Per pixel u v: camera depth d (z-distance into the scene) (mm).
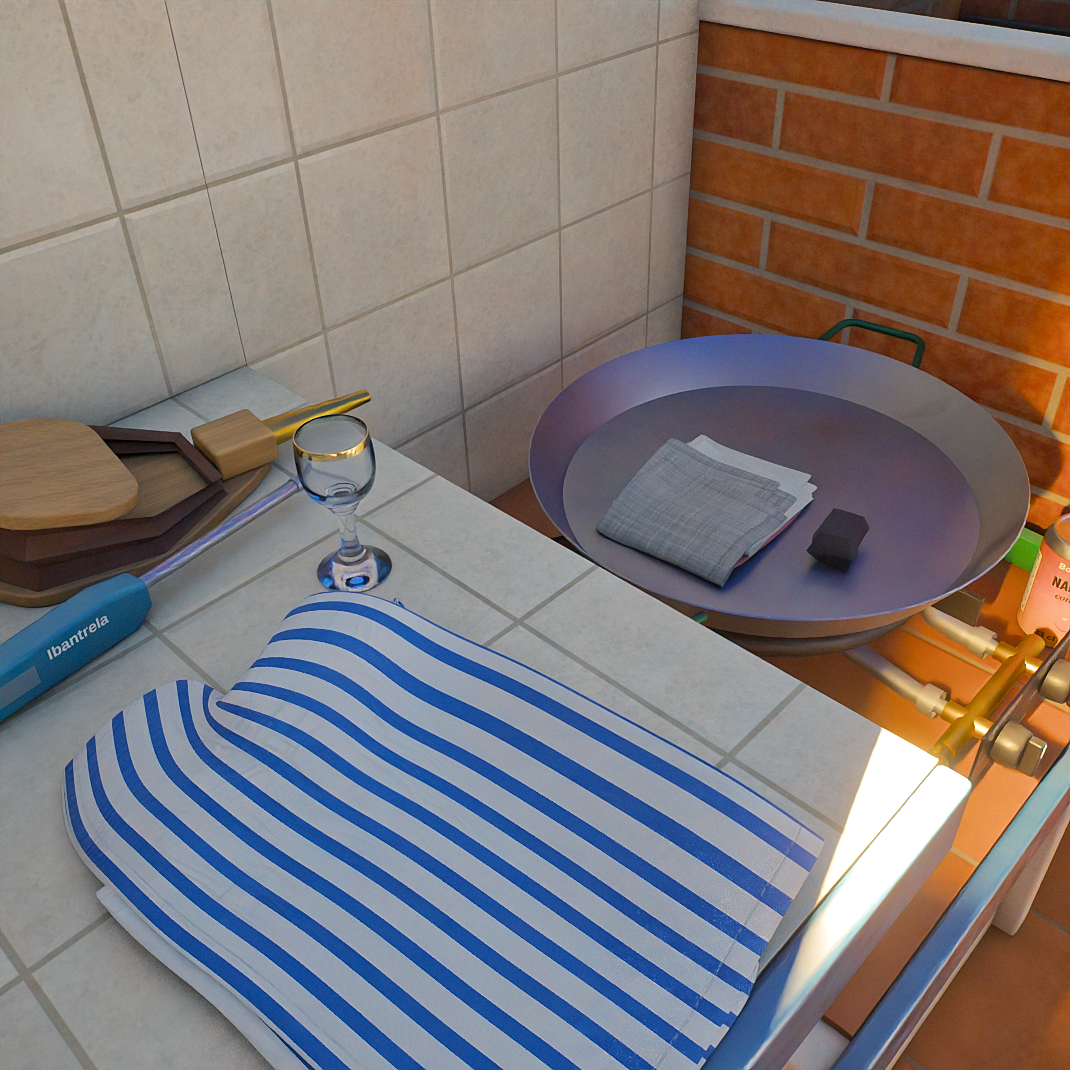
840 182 1081
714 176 1186
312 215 860
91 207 727
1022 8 1378
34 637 568
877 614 751
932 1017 1336
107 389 792
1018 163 949
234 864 473
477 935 449
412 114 890
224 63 753
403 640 532
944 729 906
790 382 1069
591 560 821
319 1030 417
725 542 853
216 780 485
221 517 701
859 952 478
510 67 947
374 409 1001
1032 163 941
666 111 1130
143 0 695
